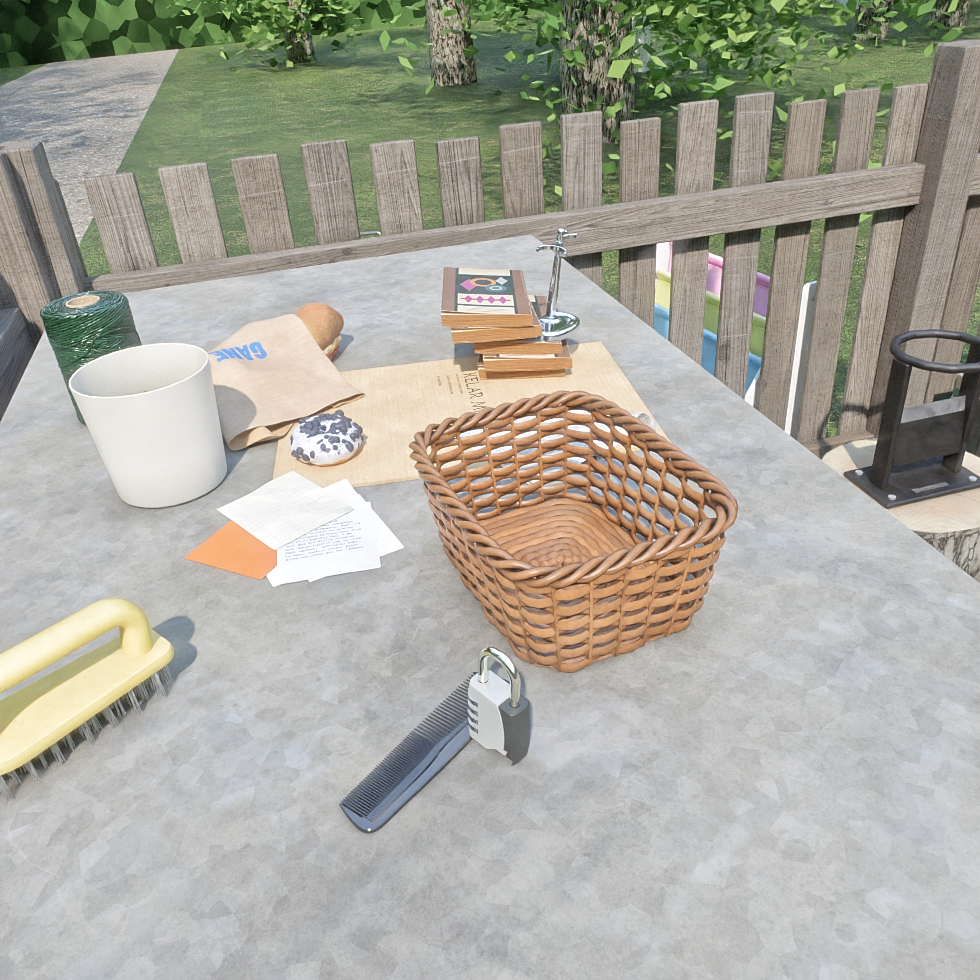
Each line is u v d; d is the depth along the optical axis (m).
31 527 0.848
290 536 0.799
